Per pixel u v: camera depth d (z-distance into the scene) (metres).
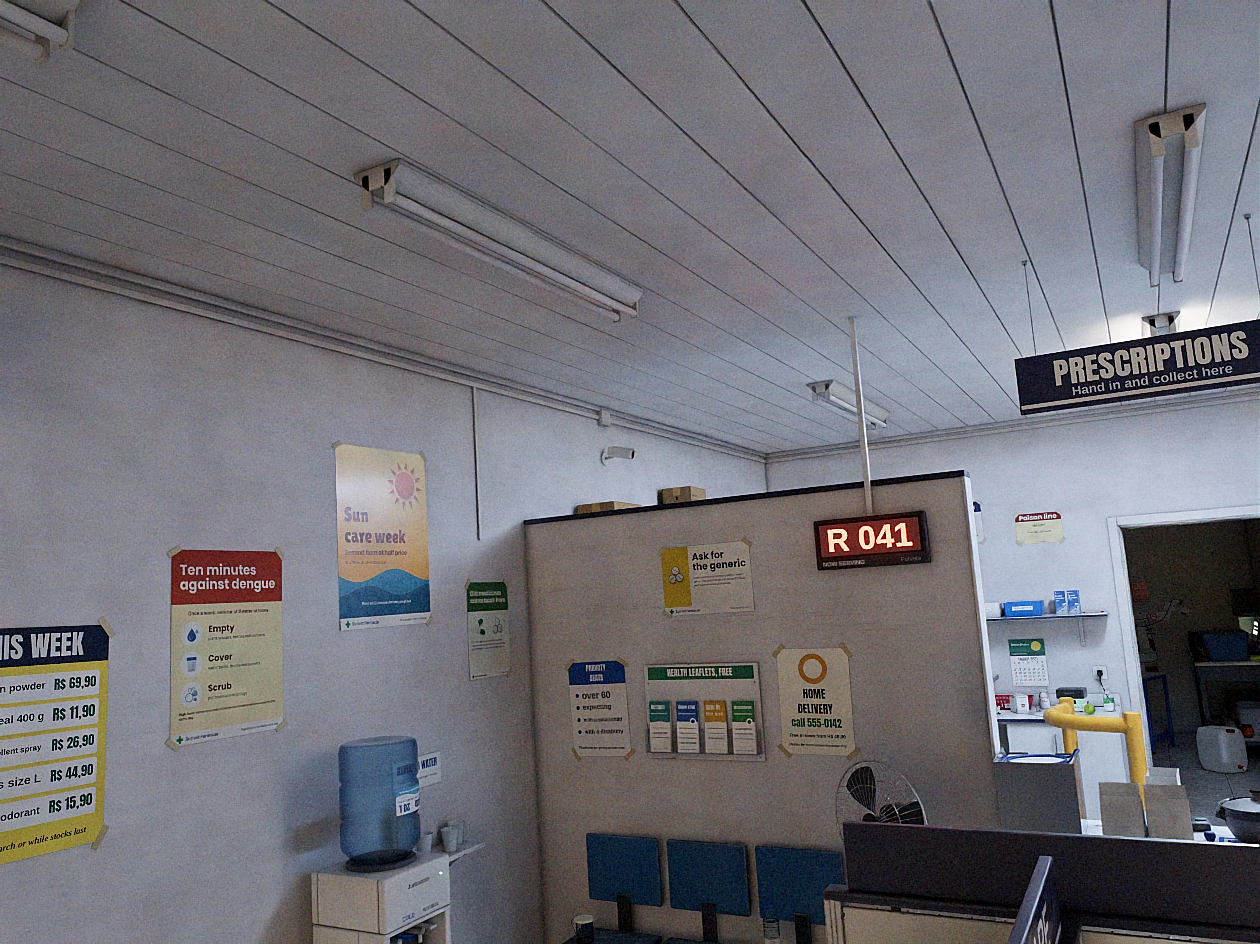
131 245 2.660
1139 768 4.746
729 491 6.875
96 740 2.616
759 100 2.095
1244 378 2.934
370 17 1.710
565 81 1.961
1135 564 10.480
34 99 1.903
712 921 3.822
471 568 4.155
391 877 3.020
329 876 3.097
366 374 3.723
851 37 1.869
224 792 2.950
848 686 3.730
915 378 5.096
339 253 2.816
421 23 1.737
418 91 1.964
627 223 2.729
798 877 3.678
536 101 2.032
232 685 3.018
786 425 6.323
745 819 3.891
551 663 4.413
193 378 3.029
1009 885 1.458
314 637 3.337
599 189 2.490
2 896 2.365
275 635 3.188
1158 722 9.351
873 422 6.066
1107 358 3.126
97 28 1.691
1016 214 2.849
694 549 4.105
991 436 6.778
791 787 3.809
